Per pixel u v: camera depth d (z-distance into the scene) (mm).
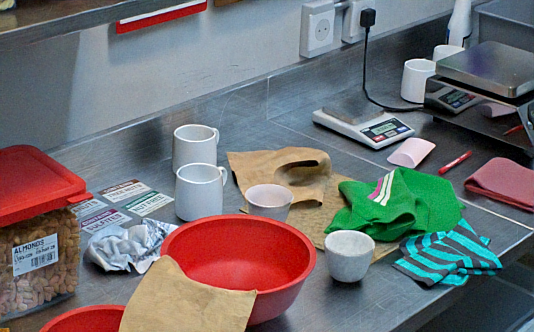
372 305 1647
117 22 1876
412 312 1633
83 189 1550
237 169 2023
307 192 1928
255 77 2243
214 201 1852
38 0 1492
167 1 1566
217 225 1671
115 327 1467
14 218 1480
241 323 1445
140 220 1863
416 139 2165
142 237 1727
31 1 1487
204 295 1468
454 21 2584
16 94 1789
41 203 1503
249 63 2220
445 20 2713
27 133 1835
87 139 1925
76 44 1851
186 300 1468
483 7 2612
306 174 1994
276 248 1663
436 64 2258
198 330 1433
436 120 2312
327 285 1695
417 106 2395
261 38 2221
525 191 2004
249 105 2233
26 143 1841
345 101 2297
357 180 2042
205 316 1451
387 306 1646
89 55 1882
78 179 1572
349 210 1903
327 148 2169
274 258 1666
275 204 1831
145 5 1536
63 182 1568
